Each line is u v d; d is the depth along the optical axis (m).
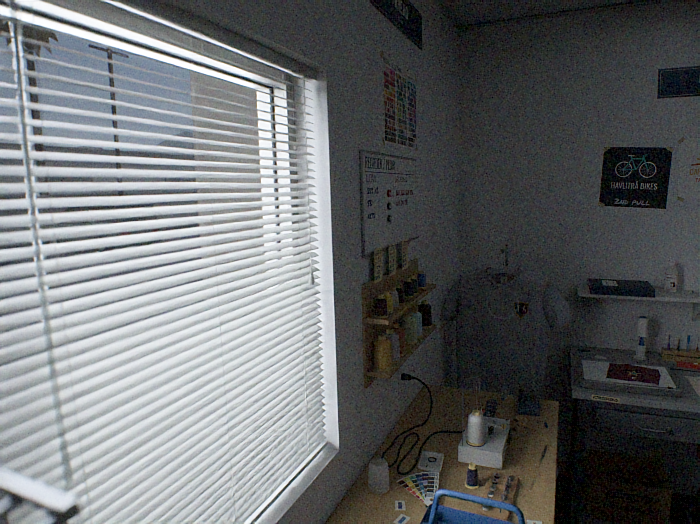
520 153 2.753
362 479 1.542
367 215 1.548
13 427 0.590
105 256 0.720
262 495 1.117
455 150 2.788
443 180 2.535
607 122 2.554
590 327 2.737
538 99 2.674
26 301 0.611
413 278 1.878
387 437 1.804
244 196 1.027
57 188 0.642
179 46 0.917
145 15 0.783
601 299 2.693
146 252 0.787
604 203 2.617
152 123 0.789
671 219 2.499
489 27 2.719
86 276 0.686
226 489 1.000
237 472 1.030
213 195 0.944
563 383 2.840
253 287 1.085
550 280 2.788
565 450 2.890
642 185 2.531
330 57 1.289
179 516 0.880
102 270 0.716
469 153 2.867
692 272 2.494
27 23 0.593
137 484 0.779
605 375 2.226
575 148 2.635
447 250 2.676
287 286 1.209
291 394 1.229
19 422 0.600
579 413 2.183
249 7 0.953
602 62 2.521
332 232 1.337
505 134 2.771
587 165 2.624
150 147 0.793
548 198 2.728
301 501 1.222
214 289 0.963
